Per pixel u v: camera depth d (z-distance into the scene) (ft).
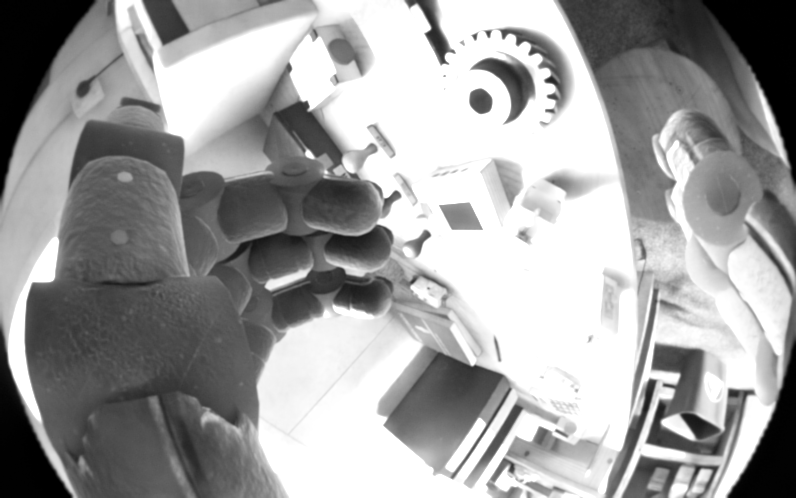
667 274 2.758
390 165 1.329
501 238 1.185
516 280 1.256
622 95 1.022
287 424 2.089
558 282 1.125
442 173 1.066
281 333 0.303
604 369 1.280
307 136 1.394
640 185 1.267
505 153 0.882
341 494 2.390
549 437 5.240
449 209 1.102
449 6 0.611
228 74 0.886
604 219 0.785
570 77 0.569
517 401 2.538
